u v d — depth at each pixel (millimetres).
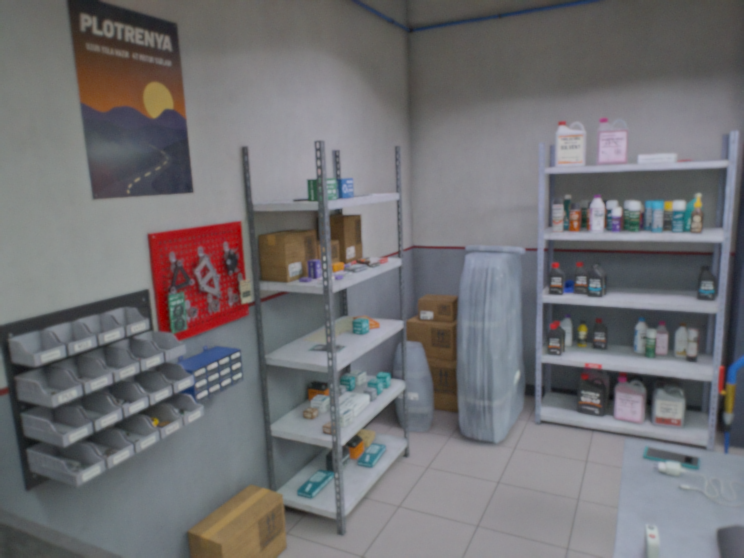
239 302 2702
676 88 3680
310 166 3246
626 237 3520
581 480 3273
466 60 4256
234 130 2641
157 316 2267
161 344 2213
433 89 4412
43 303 1840
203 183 2474
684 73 3645
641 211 3731
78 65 1909
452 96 4355
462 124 4360
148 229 2213
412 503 3114
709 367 3582
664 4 3625
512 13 4008
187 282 2344
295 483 3147
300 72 3110
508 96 4166
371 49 3871
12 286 1747
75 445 1834
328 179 2694
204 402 2544
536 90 4071
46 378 1837
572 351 4001
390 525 2928
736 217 3663
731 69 3529
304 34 3128
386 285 4278
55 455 1878
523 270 4357
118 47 2048
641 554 1343
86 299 1981
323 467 3307
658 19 3654
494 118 4242
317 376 3425
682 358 3766
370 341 3082
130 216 2133
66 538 1526
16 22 1721
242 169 2706
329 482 3143
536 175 4181
